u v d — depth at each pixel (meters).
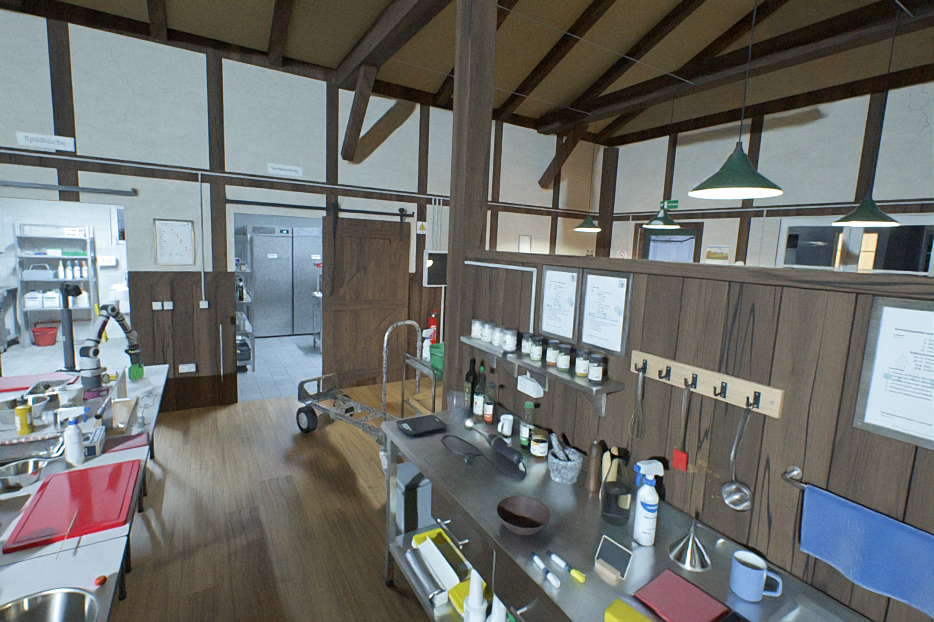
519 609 1.264
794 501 1.215
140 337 4.237
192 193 4.303
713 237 5.824
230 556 2.487
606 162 7.090
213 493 3.082
